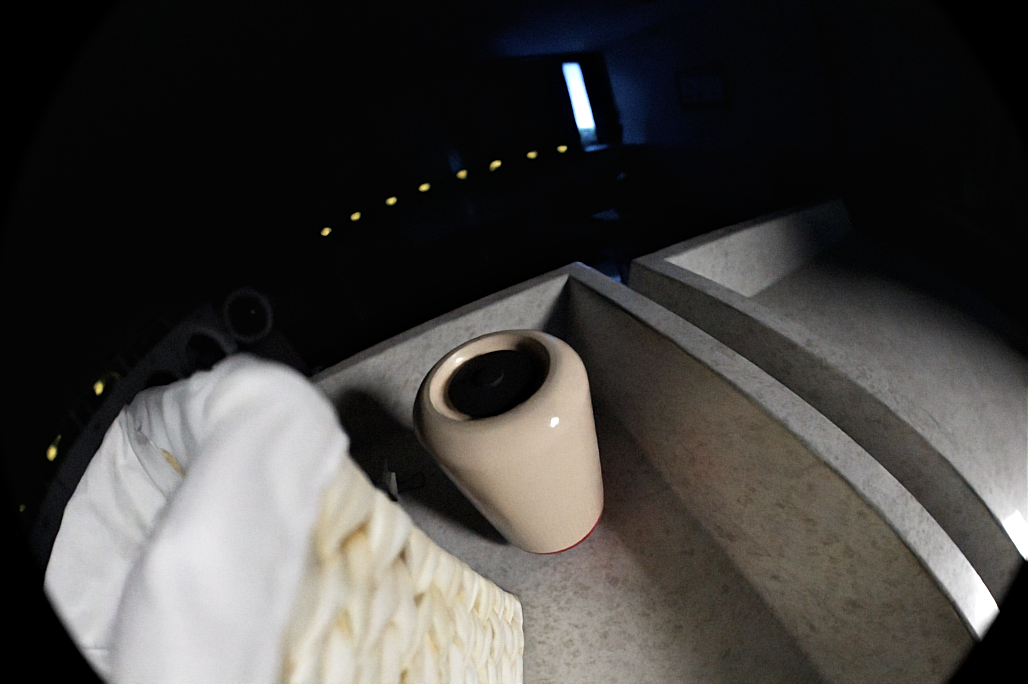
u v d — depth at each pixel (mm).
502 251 3012
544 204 2879
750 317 205
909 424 82
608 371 278
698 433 184
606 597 148
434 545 81
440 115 2147
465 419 116
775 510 122
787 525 113
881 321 228
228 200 2445
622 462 228
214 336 1322
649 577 151
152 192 1113
